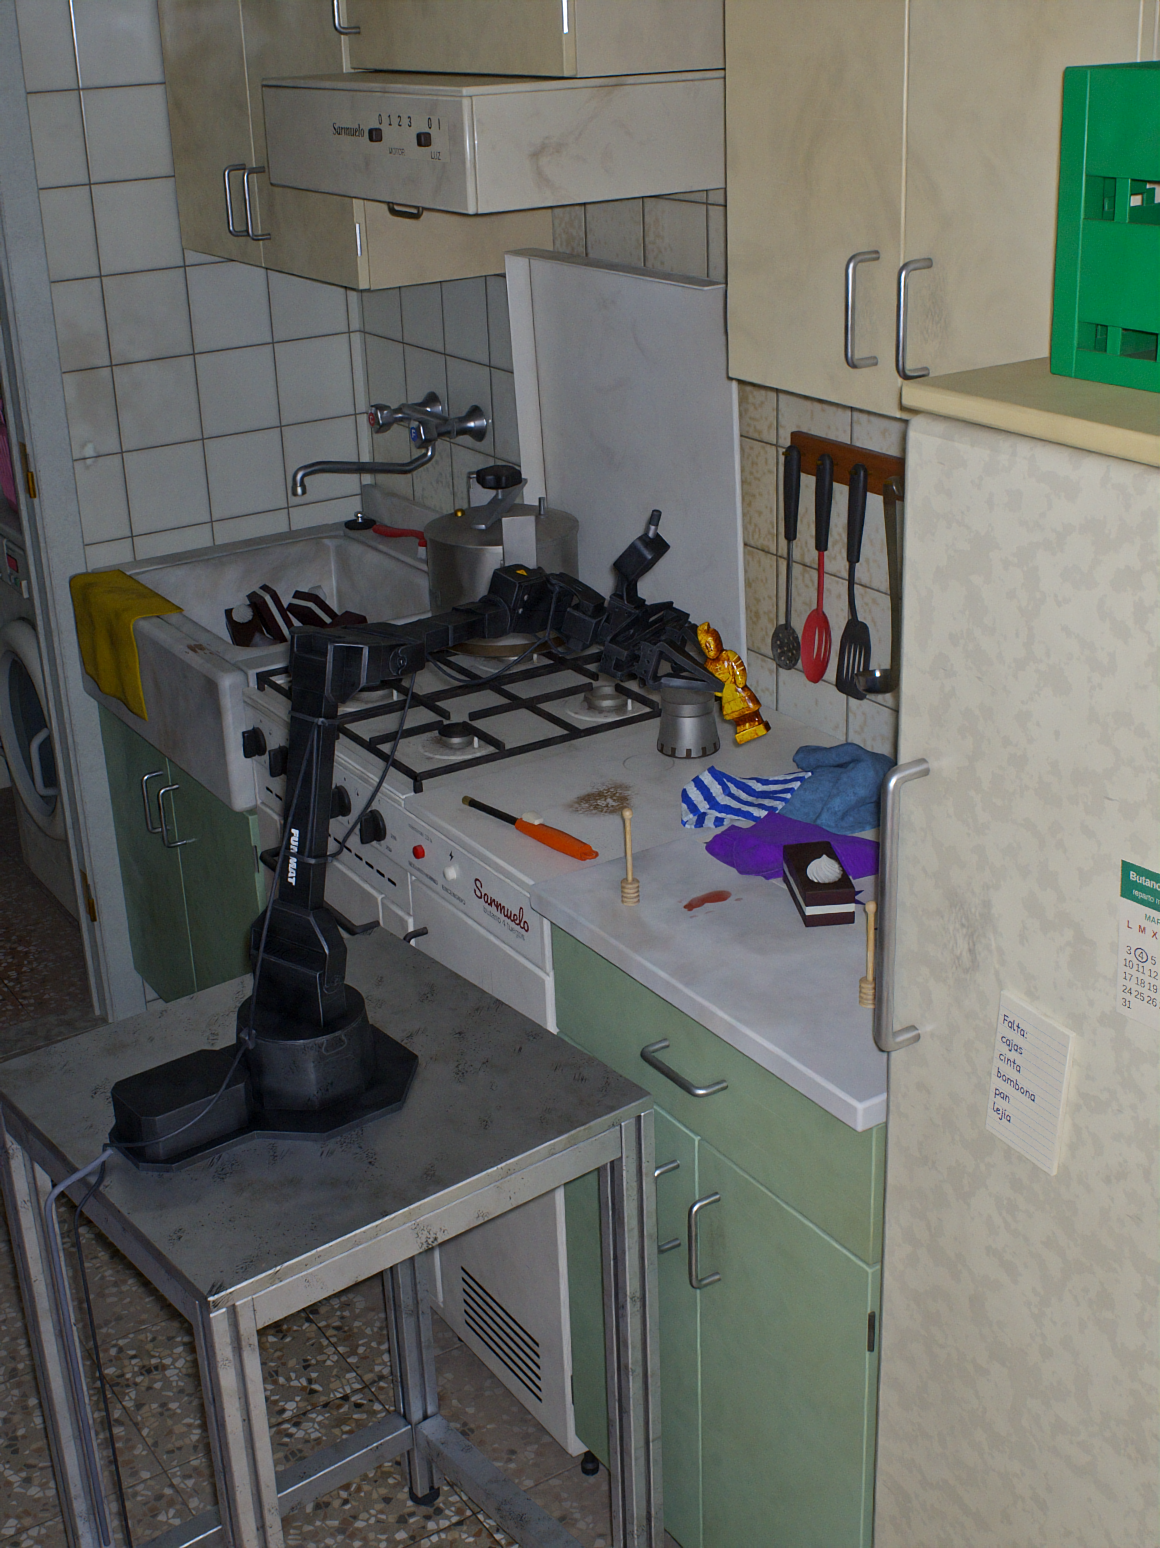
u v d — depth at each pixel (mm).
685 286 2480
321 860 1811
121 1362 2754
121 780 3425
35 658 3701
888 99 1764
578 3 2174
